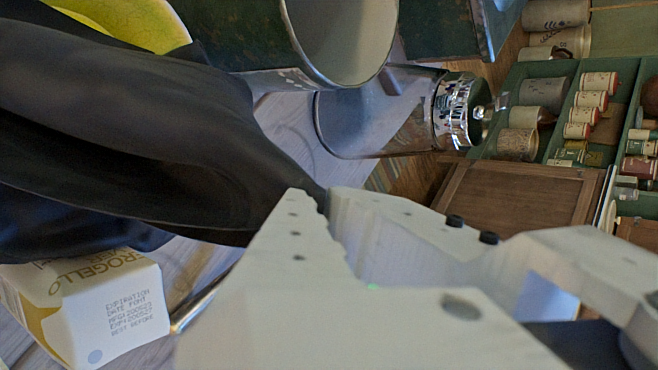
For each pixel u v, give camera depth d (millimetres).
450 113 305
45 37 115
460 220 86
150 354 289
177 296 300
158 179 148
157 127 106
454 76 313
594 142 2677
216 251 321
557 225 1734
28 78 109
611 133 2675
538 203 1845
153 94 107
